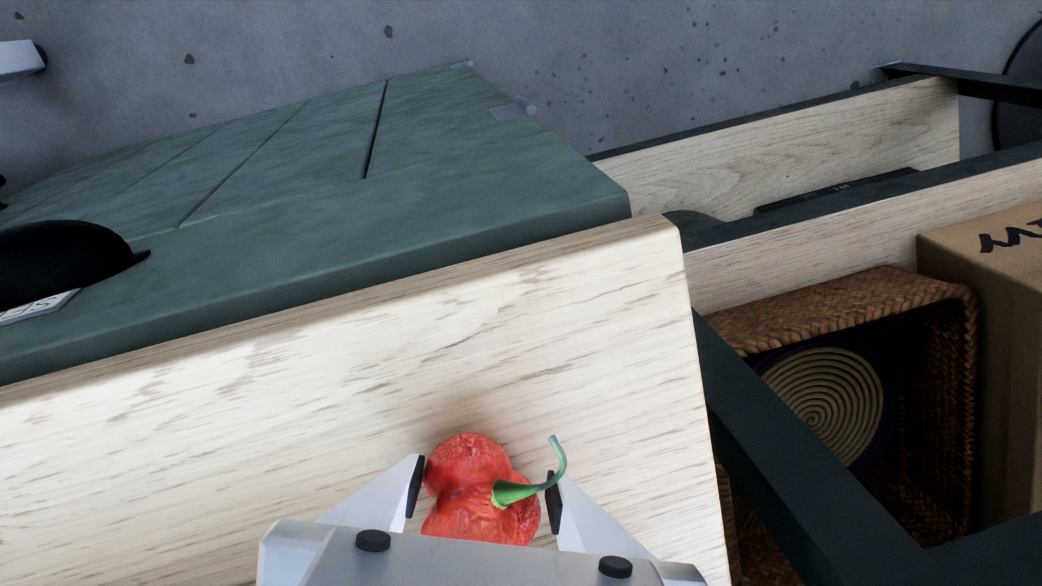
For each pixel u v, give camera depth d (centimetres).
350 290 25.6
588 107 108.0
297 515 25.3
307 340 23.2
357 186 36.7
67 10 93.6
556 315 24.2
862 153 101.5
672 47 106.7
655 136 110.9
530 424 25.4
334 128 60.3
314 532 15.0
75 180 72.1
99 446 23.4
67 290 30.4
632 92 108.2
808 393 64.7
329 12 98.5
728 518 60.1
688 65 108.0
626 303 24.4
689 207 100.6
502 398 24.9
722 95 110.2
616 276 24.0
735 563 61.9
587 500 21.2
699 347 46.1
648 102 109.0
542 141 36.6
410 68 102.6
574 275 23.8
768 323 57.9
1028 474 55.9
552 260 23.6
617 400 25.6
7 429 22.8
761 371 63.0
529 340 24.3
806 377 63.9
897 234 63.6
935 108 100.8
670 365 25.4
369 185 36.2
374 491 19.4
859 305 57.0
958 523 65.7
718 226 65.2
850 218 62.4
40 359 24.8
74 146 99.4
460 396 24.7
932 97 100.2
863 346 63.8
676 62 107.6
